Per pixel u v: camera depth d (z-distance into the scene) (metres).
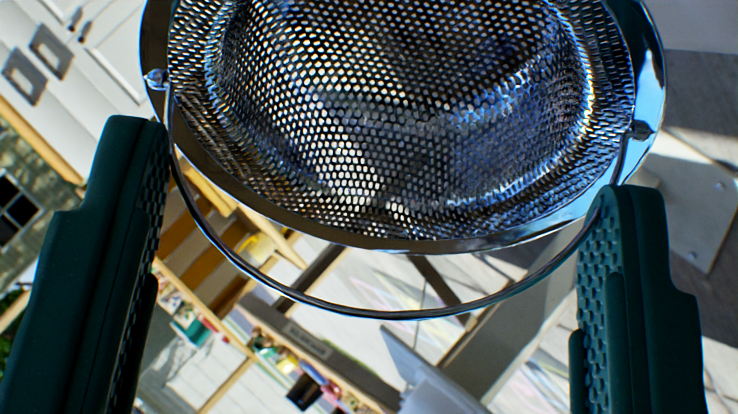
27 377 0.142
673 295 0.164
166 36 0.193
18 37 3.042
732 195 1.799
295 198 0.233
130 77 3.199
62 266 0.154
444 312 0.175
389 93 0.242
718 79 1.573
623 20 0.174
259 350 2.788
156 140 0.175
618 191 0.179
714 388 2.678
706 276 2.177
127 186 0.166
